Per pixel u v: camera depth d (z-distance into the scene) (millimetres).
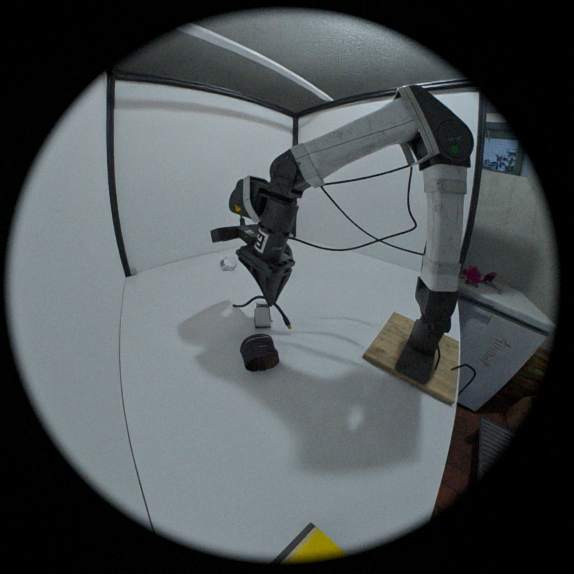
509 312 487
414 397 214
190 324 394
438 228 196
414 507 77
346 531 73
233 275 663
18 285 58
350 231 990
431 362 250
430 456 123
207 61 515
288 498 111
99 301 255
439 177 161
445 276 212
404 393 226
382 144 185
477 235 893
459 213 171
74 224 178
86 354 143
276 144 950
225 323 406
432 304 233
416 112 124
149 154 537
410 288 584
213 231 326
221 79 709
